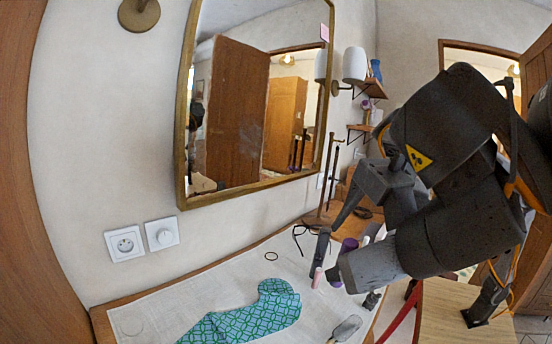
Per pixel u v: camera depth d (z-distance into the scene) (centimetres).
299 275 51.3
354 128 109.2
